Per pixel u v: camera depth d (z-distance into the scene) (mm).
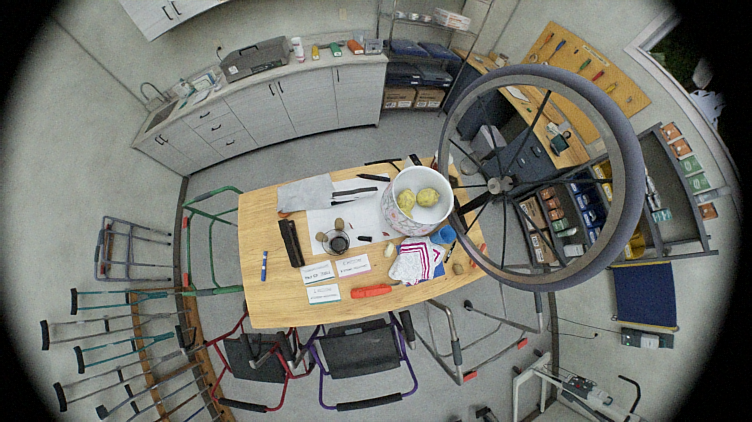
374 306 566
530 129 219
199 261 1285
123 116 568
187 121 907
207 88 864
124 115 576
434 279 601
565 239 1006
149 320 608
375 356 683
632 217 69
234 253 1344
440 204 614
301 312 547
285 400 897
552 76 127
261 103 1103
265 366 621
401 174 553
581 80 89
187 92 843
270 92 1036
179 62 677
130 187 749
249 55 735
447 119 464
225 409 708
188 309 1043
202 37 607
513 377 940
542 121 883
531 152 951
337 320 545
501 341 1115
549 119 876
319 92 1187
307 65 911
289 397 915
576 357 658
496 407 814
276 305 549
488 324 1188
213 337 1045
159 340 606
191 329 969
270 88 973
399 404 930
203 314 1112
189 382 682
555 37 490
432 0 728
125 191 695
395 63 1376
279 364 638
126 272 578
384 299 576
